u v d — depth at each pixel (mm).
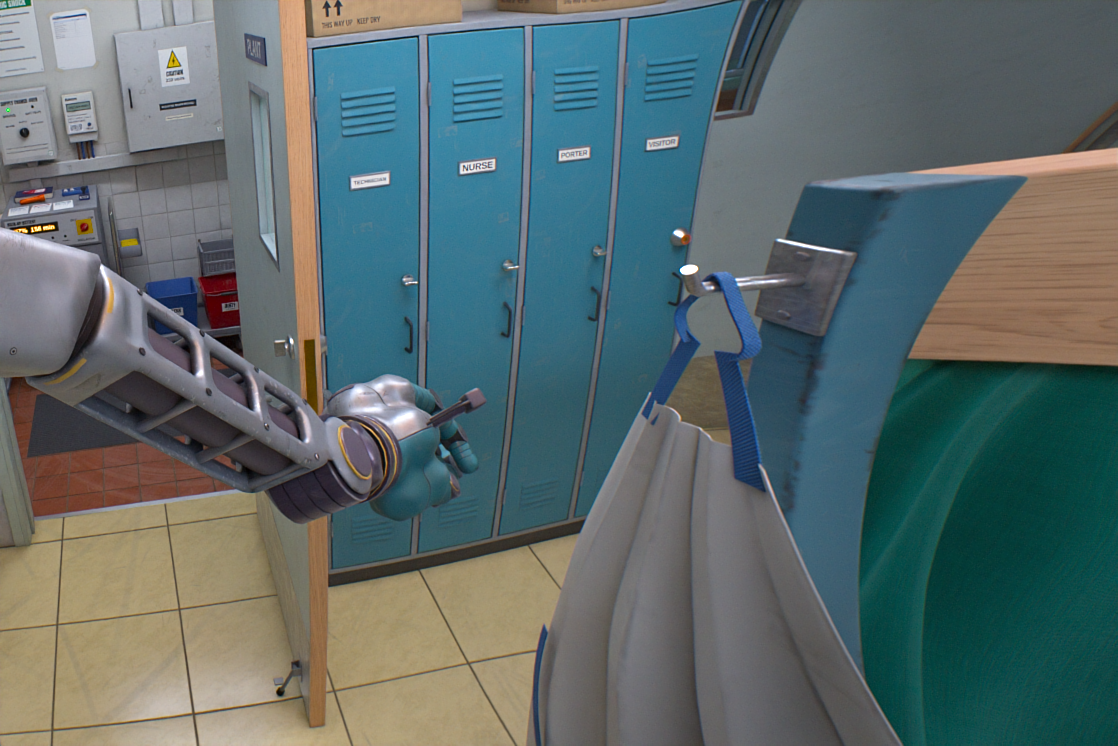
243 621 2261
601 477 2235
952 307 446
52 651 2241
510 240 1926
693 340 480
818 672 479
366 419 672
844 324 446
